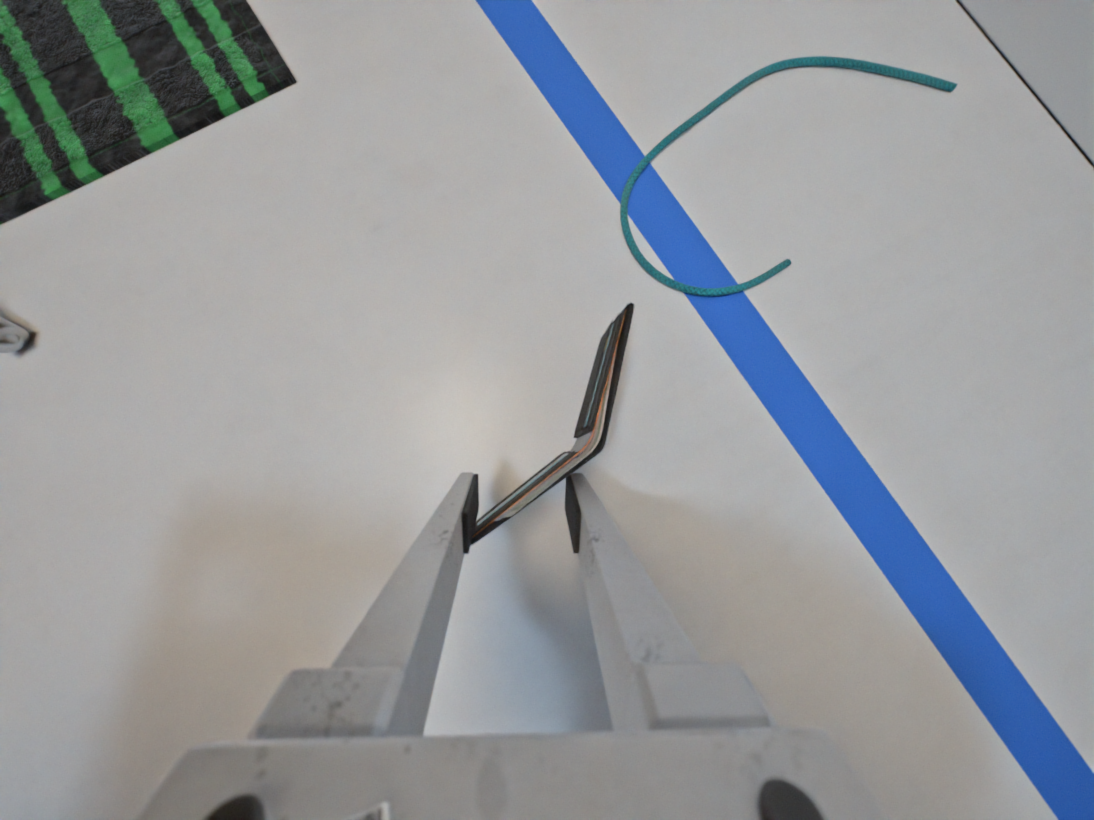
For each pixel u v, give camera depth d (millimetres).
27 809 172
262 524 192
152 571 187
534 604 193
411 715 72
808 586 200
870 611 199
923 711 194
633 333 213
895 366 217
